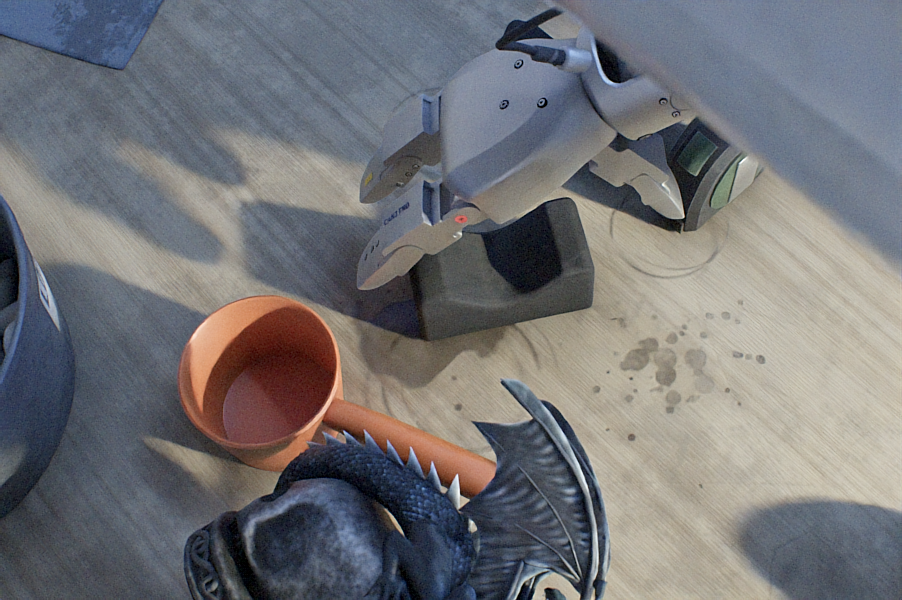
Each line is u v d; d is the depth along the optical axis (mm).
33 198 690
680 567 566
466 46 735
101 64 740
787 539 570
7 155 708
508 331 635
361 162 693
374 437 540
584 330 633
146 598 565
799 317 632
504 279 617
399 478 499
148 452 605
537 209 619
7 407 530
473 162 522
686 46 136
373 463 504
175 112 718
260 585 481
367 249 593
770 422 602
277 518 493
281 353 626
